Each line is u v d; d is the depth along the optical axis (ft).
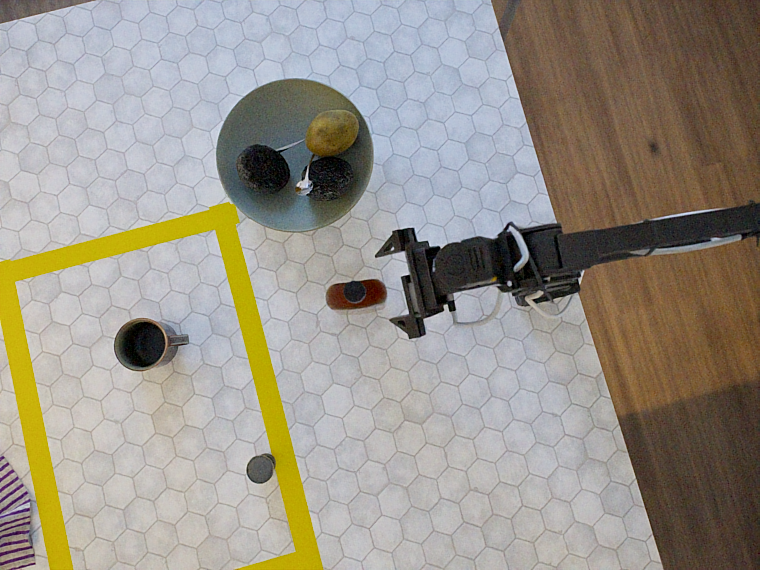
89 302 3.666
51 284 3.678
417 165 3.765
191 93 3.812
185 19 3.866
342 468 3.560
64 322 3.653
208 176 3.754
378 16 3.871
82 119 3.792
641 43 6.709
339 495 3.544
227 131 3.586
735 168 6.554
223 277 3.684
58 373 3.619
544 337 3.647
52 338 3.642
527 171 3.761
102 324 3.652
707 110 6.626
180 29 3.859
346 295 2.973
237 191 3.576
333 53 3.844
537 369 3.626
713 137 6.592
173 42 3.849
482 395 3.608
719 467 6.208
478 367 3.626
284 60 3.838
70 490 3.545
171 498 3.541
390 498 3.542
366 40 3.854
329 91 3.609
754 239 6.469
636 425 6.252
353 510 3.535
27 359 3.628
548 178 6.539
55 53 3.839
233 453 3.569
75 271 3.687
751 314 6.381
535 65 6.680
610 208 6.504
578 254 2.630
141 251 3.701
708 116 6.618
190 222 3.720
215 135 3.783
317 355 3.633
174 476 3.555
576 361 3.632
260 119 3.664
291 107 3.677
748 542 6.127
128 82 3.819
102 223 3.720
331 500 3.541
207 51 3.843
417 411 3.597
